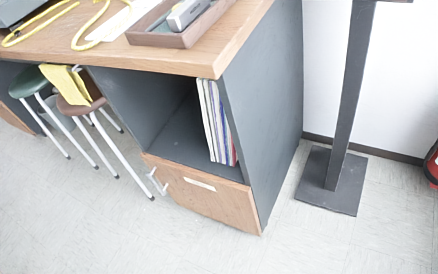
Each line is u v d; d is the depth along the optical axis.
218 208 0.923
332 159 0.908
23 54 0.646
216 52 0.390
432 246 0.857
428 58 0.710
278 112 0.774
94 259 1.141
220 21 0.452
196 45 0.416
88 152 1.599
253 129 0.614
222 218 1.002
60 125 1.242
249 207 0.781
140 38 0.442
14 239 1.306
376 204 1.011
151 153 0.854
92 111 0.885
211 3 0.498
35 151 1.744
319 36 0.843
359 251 0.919
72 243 1.217
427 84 0.772
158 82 0.842
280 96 0.756
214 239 1.091
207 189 0.819
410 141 0.983
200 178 0.773
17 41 0.693
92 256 1.153
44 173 1.578
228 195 0.779
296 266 0.947
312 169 1.159
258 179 0.749
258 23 0.504
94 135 1.686
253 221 0.868
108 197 1.348
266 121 0.689
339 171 0.942
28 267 1.180
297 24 0.762
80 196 1.394
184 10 0.408
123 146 1.557
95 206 1.330
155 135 0.892
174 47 0.421
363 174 1.081
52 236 1.267
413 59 0.736
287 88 0.807
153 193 1.303
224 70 0.427
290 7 0.667
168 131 0.898
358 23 0.509
